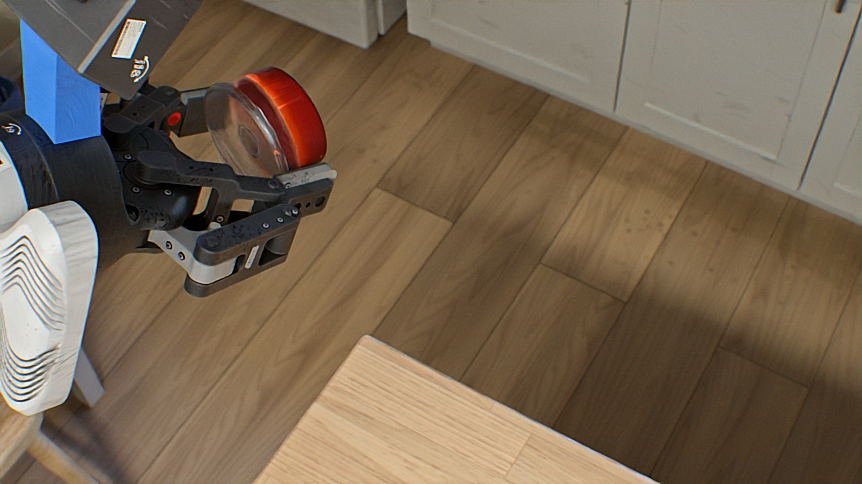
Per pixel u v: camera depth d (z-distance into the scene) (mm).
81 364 1726
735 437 1740
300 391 1818
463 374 1831
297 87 496
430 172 2107
